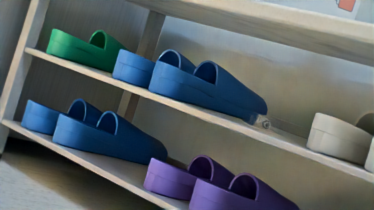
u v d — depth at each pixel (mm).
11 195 1526
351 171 1163
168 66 1513
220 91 1580
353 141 1242
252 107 1619
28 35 1838
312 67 1749
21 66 1845
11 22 1888
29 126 1793
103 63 1852
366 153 1266
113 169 1604
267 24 1396
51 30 1958
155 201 1437
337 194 1640
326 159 1197
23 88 1947
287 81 1790
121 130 1774
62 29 1976
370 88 1635
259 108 1636
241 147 1847
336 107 1684
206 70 1634
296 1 1497
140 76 1592
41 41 1948
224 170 1554
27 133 1763
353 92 1662
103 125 1832
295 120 1753
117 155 1778
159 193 1472
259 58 1862
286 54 1808
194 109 1414
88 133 1719
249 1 1346
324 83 1718
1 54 1891
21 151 2063
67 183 1827
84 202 1676
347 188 1626
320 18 1234
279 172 1756
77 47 1804
